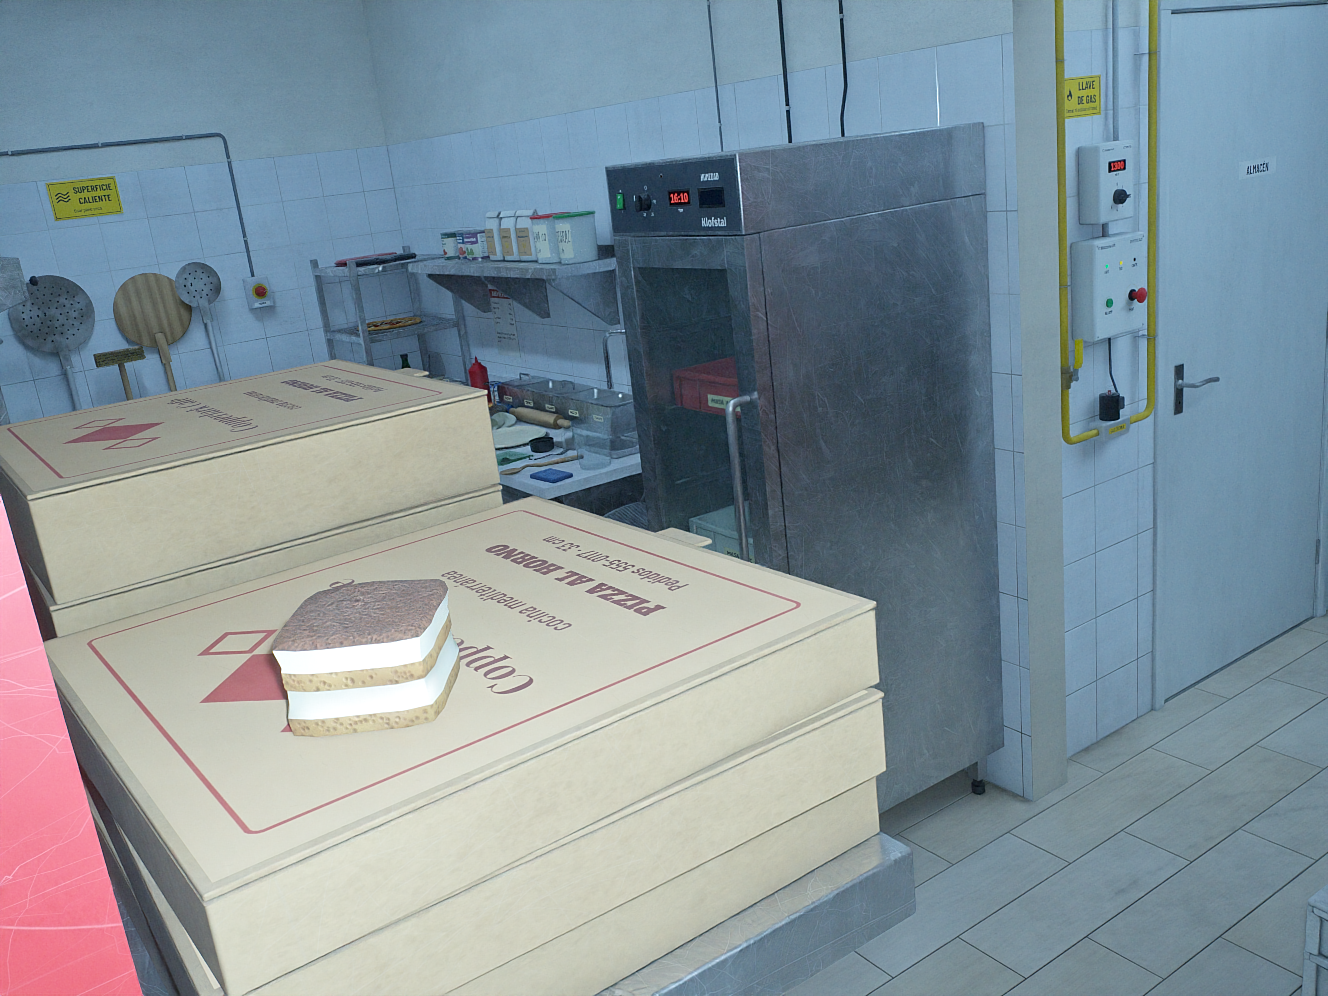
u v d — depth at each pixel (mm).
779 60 3394
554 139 4501
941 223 2841
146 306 5258
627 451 3996
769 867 579
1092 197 3058
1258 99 3484
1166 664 3733
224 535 755
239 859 423
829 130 3303
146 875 502
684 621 588
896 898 606
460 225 5344
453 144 5198
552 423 4497
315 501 785
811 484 2748
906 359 2854
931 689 3119
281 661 501
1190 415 3568
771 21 3380
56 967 282
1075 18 2970
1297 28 3535
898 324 2818
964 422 3011
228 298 5486
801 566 2776
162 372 5379
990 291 2983
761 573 640
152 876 496
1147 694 3698
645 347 2958
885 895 601
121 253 5198
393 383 915
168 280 5296
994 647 3239
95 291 5165
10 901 274
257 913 417
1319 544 4144
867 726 584
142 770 499
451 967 473
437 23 5036
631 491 3927
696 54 3689
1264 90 3493
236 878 412
